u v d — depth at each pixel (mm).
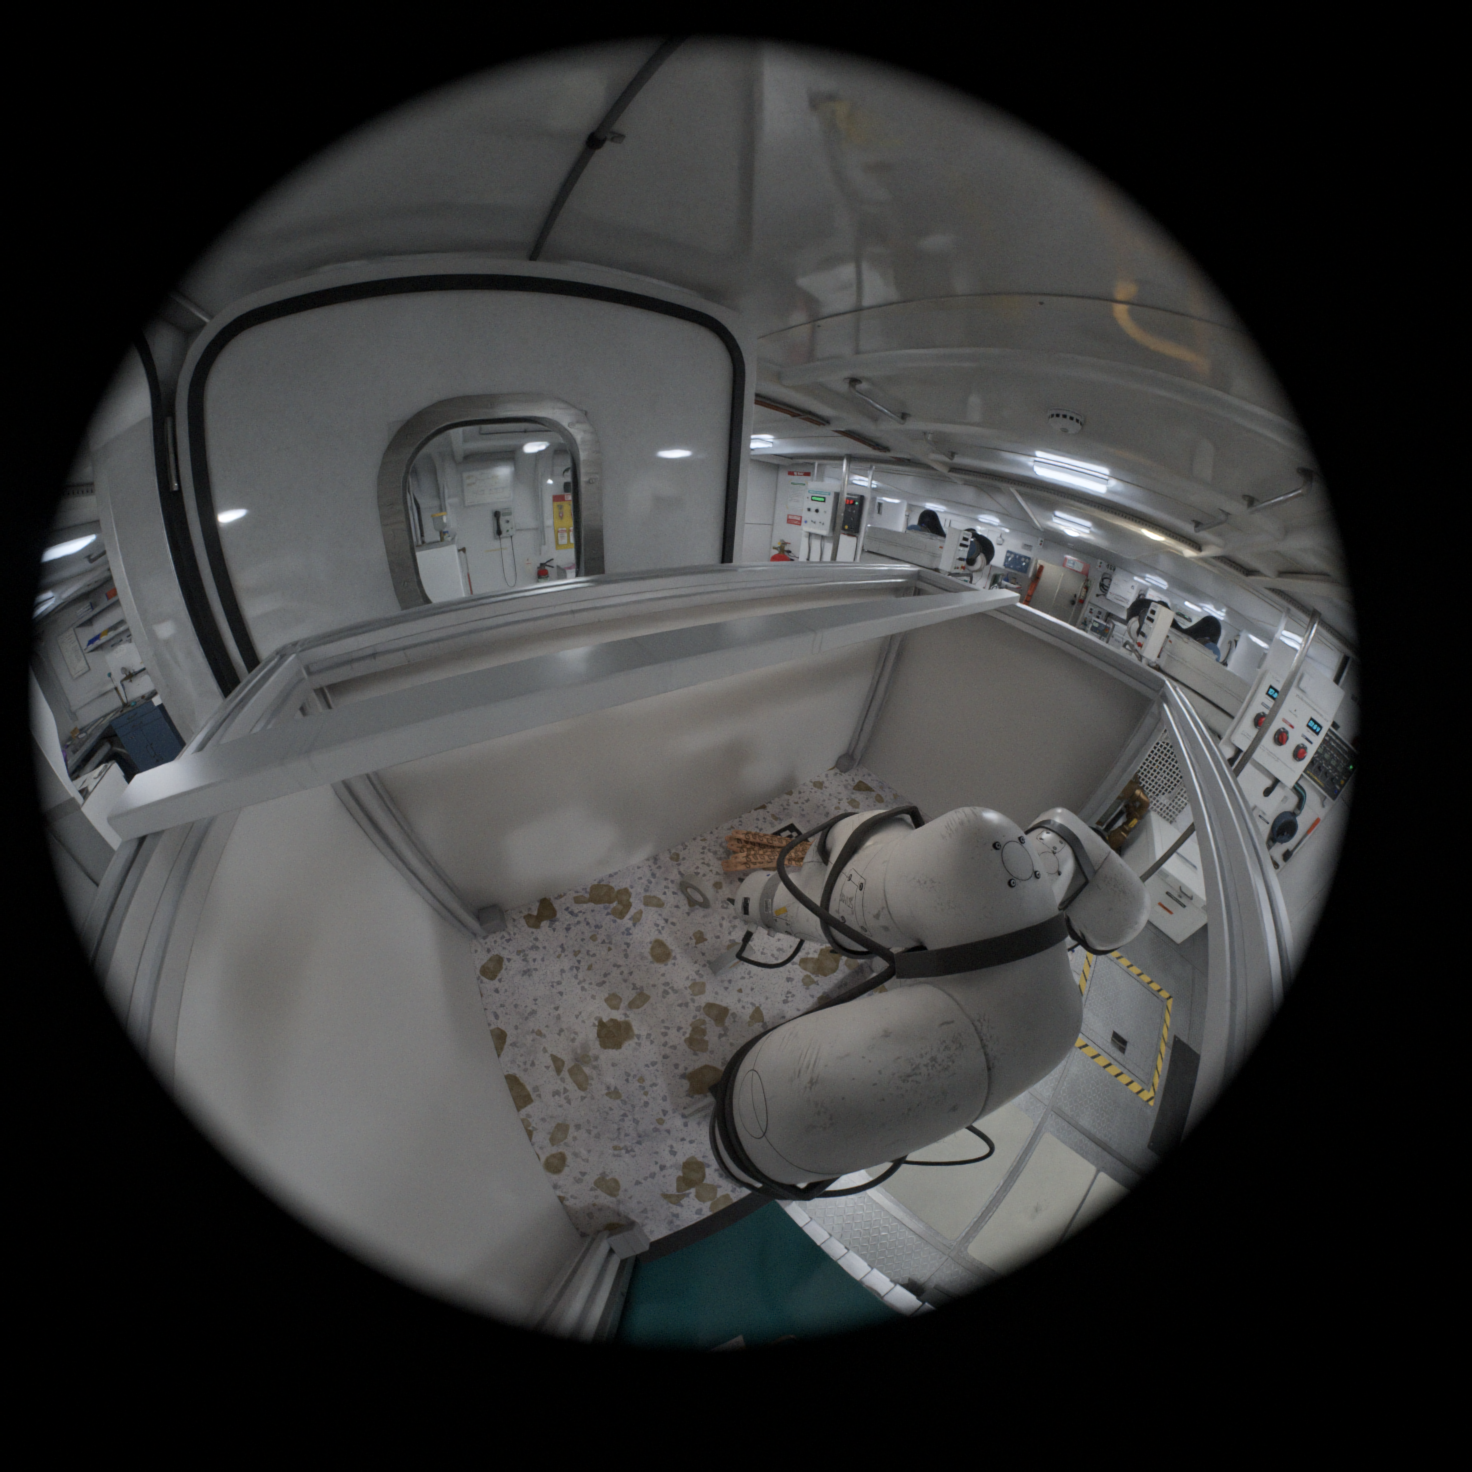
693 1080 325
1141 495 584
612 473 522
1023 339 279
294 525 272
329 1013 113
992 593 427
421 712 112
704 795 665
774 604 520
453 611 266
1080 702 420
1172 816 1028
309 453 242
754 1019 409
